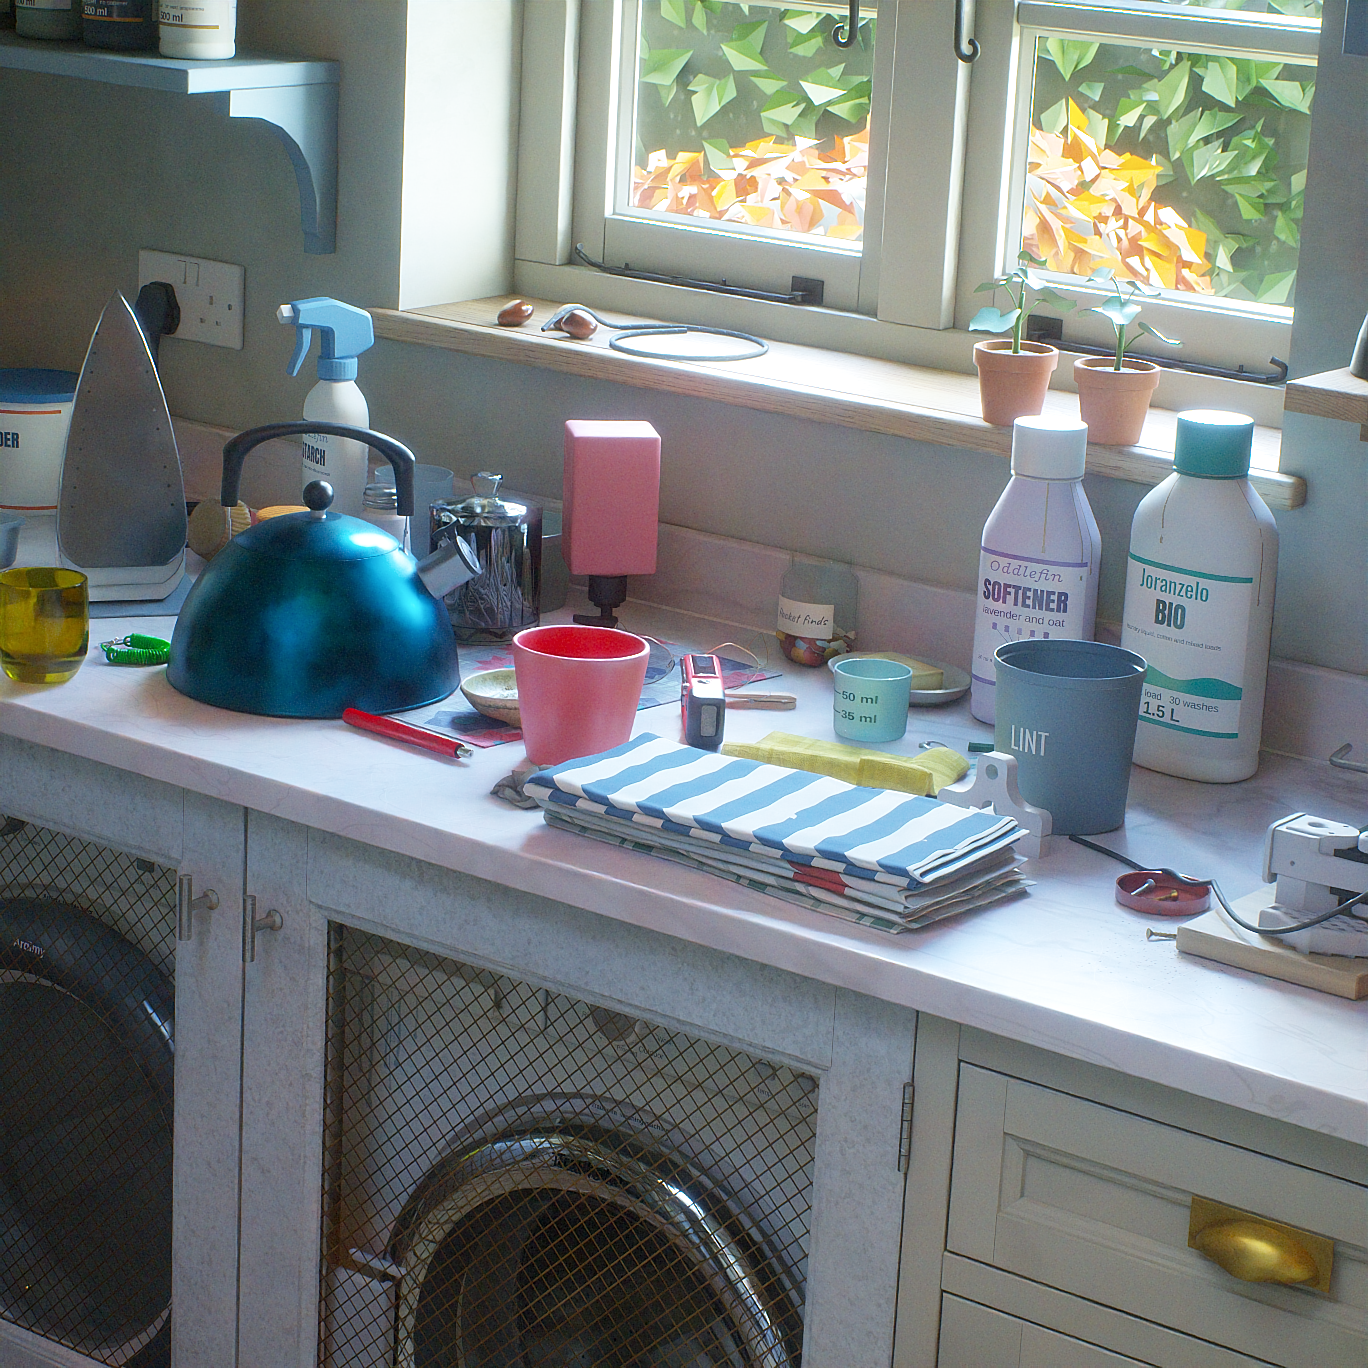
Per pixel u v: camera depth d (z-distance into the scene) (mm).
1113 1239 2307
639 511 3095
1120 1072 2275
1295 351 2827
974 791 2598
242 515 3289
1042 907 2465
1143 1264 2291
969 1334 2389
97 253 3647
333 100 3395
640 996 2514
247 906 2696
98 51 3352
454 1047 2782
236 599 2843
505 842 2546
